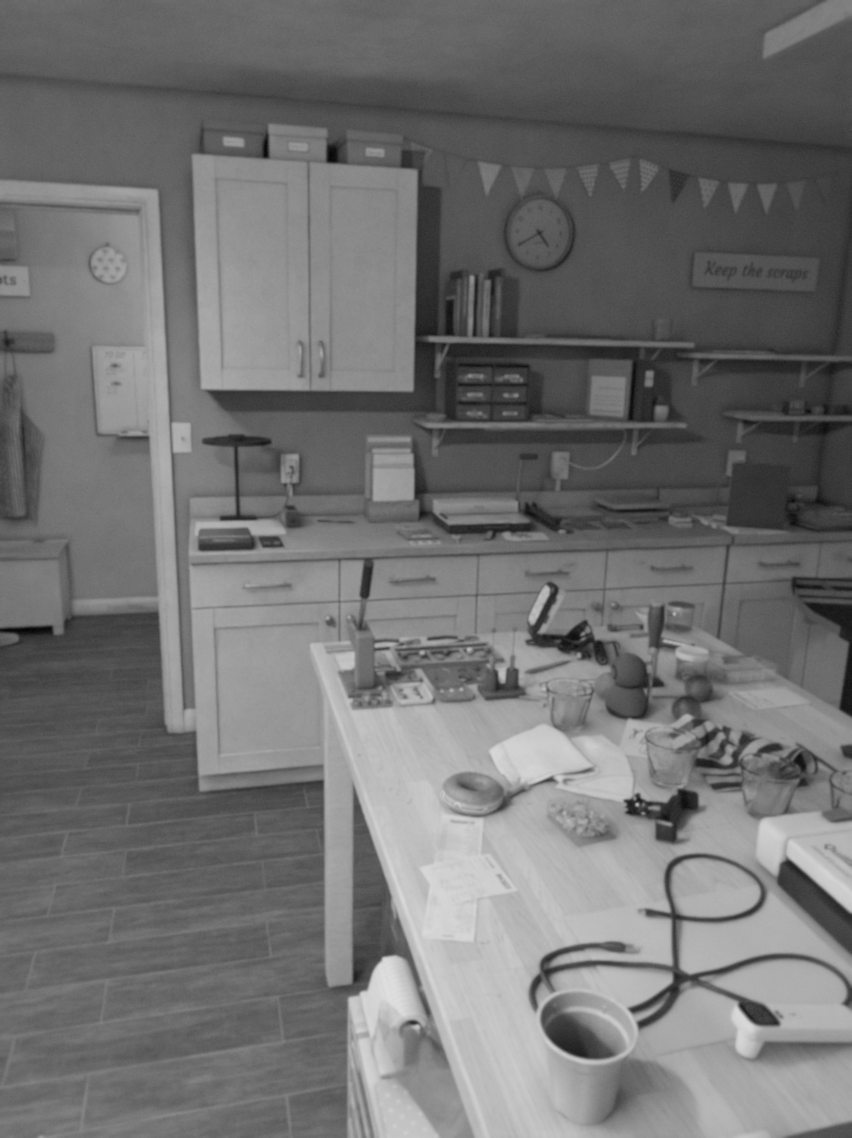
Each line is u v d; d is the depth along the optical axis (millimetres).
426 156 3371
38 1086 1941
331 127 3269
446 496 3686
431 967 1025
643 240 3657
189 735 3660
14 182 3057
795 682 3634
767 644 3564
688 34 2446
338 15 2364
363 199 3063
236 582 2978
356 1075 1611
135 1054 2033
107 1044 2060
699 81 2876
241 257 3015
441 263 3485
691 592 3411
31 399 4847
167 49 2679
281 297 3078
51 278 4726
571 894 1167
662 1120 830
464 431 3675
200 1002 2196
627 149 3549
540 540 3215
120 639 4793
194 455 3440
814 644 3610
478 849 1265
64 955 2351
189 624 3598
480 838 1293
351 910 2210
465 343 3585
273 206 3000
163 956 2356
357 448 3585
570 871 1218
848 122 3349
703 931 1100
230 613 3000
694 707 1686
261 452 3498
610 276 3661
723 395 3916
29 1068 1988
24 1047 2046
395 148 3060
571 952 1056
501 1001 975
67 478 4991
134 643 4734
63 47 2683
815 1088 870
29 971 2290
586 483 3863
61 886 2643
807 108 3168
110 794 3177
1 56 2785
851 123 3363
